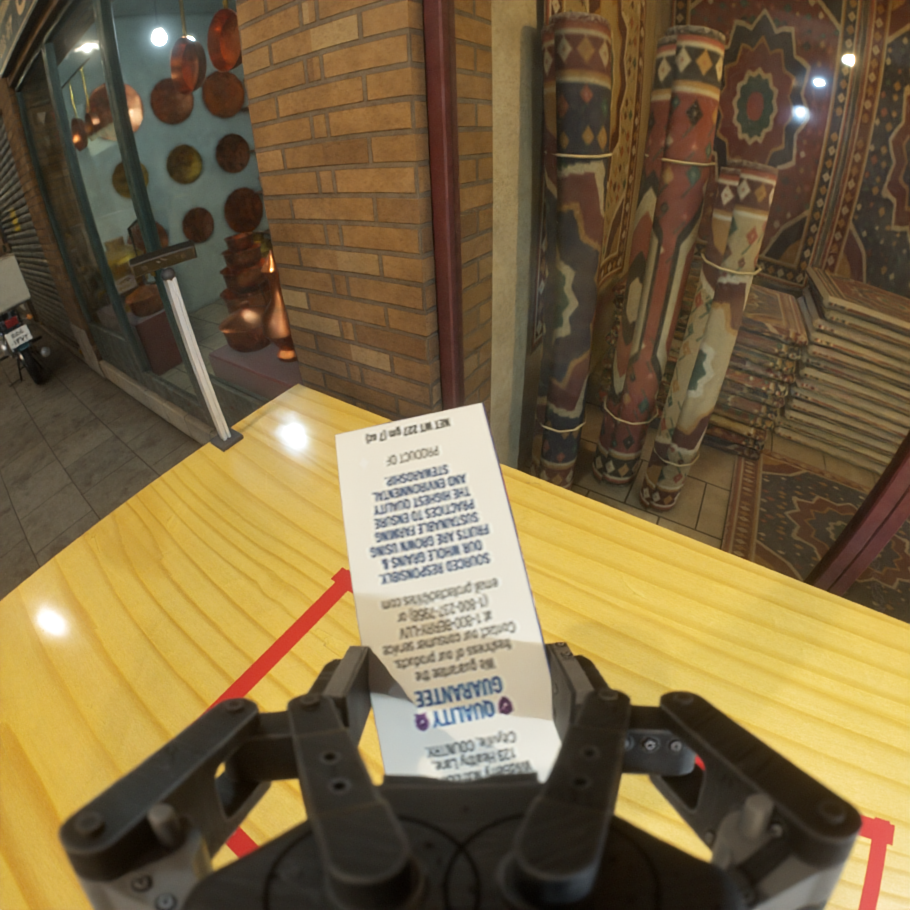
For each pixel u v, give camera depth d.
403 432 0.171
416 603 0.145
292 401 1.063
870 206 1.596
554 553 0.696
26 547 1.697
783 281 2.080
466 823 0.061
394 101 0.678
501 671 0.134
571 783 0.064
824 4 1.152
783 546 1.448
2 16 1.115
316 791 0.061
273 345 1.978
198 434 2.250
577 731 0.080
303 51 0.690
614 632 0.580
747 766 0.064
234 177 3.408
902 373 1.440
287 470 0.866
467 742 0.125
